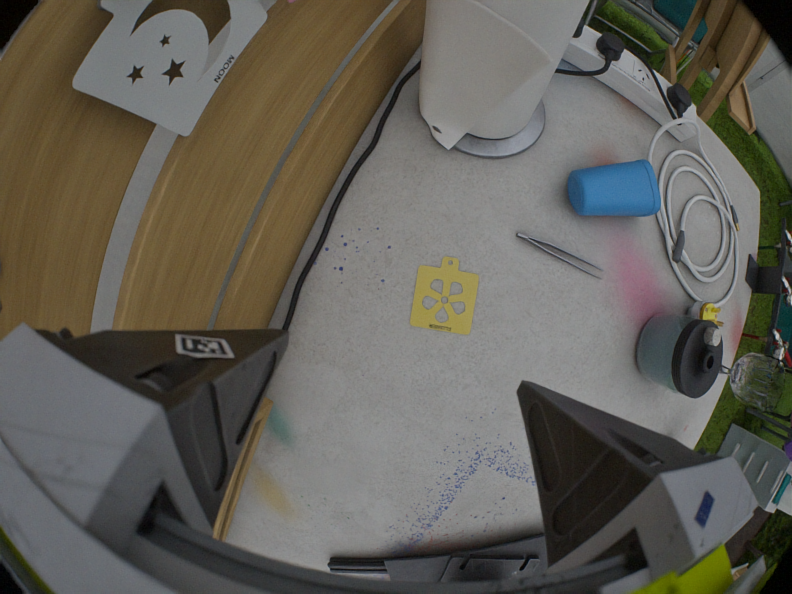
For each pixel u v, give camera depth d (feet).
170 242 0.542
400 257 1.146
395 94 1.093
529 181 1.070
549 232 1.071
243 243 1.944
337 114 0.886
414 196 1.128
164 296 0.590
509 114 0.850
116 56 0.186
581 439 0.205
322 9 0.506
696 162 0.927
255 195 0.748
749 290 0.900
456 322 1.129
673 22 1.329
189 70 0.317
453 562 1.057
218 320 0.898
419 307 1.144
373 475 1.202
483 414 1.134
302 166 0.882
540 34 0.455
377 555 1.226
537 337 1.096
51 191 0.227
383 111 1.125
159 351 0.165
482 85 0.715
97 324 1.002
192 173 0.508
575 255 1.041
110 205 0.356
